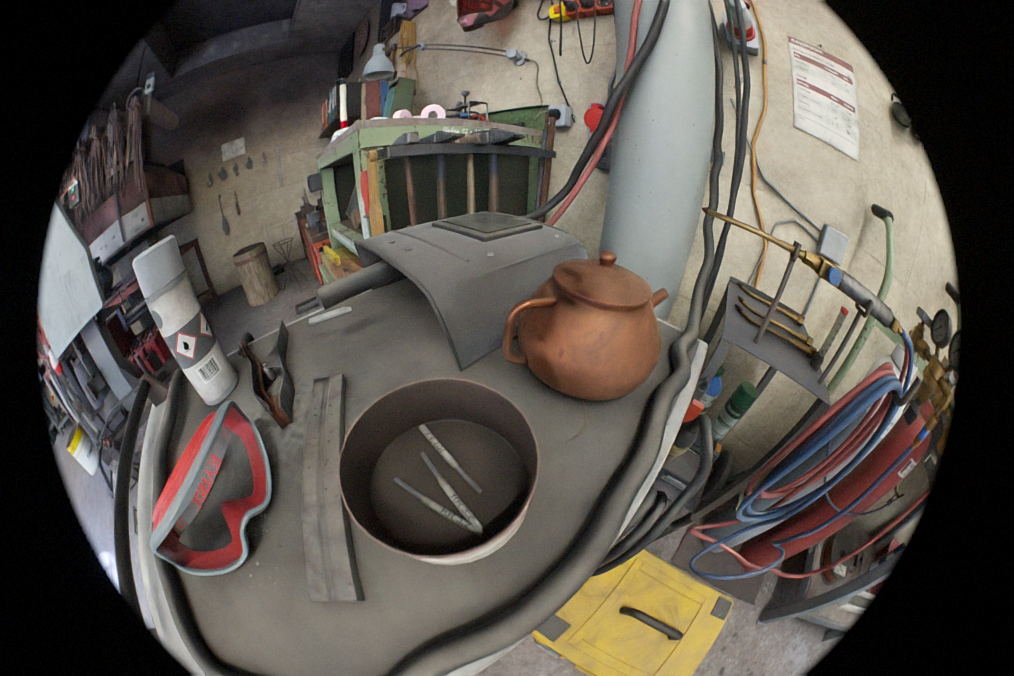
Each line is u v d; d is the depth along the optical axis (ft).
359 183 1.543
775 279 1.434
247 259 4.970
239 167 5.161
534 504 0.523
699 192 1.272
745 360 1.885
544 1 1.416
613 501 0.461
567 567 0.356
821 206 0.833
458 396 0.649
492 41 2.181
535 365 0.742
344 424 0.671
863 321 0.710
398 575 0.365
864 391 0.312
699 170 1.173
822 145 0.568
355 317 1.138
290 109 5.393
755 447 1.925
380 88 3.786
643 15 0.650
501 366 0.904
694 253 1.986
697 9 0.426
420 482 0.553
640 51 0.809
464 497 0.530
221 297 6.347
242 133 4.542
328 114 5.312
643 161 1.287
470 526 0.456
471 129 1.835
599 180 2.385
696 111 0.935
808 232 1.017
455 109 1.992
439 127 1.651
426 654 0.201
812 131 0.580
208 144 3.683
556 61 1.906
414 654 0.216
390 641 0.232
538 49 1.925
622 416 0.724
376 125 1.335
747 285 1.510
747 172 1.277
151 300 0.330
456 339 0.823
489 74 2.538
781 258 1.328
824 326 1.106
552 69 1.998
